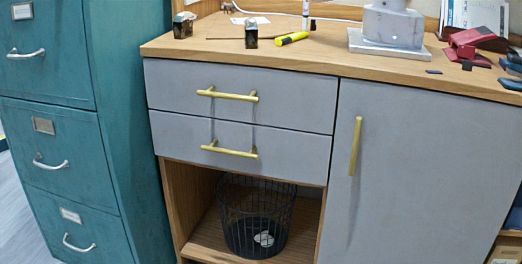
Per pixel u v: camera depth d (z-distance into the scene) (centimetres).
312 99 77.7
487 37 73.7
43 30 72.0
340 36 92.3
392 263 92.1
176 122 90.2
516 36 95.2
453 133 71.8
